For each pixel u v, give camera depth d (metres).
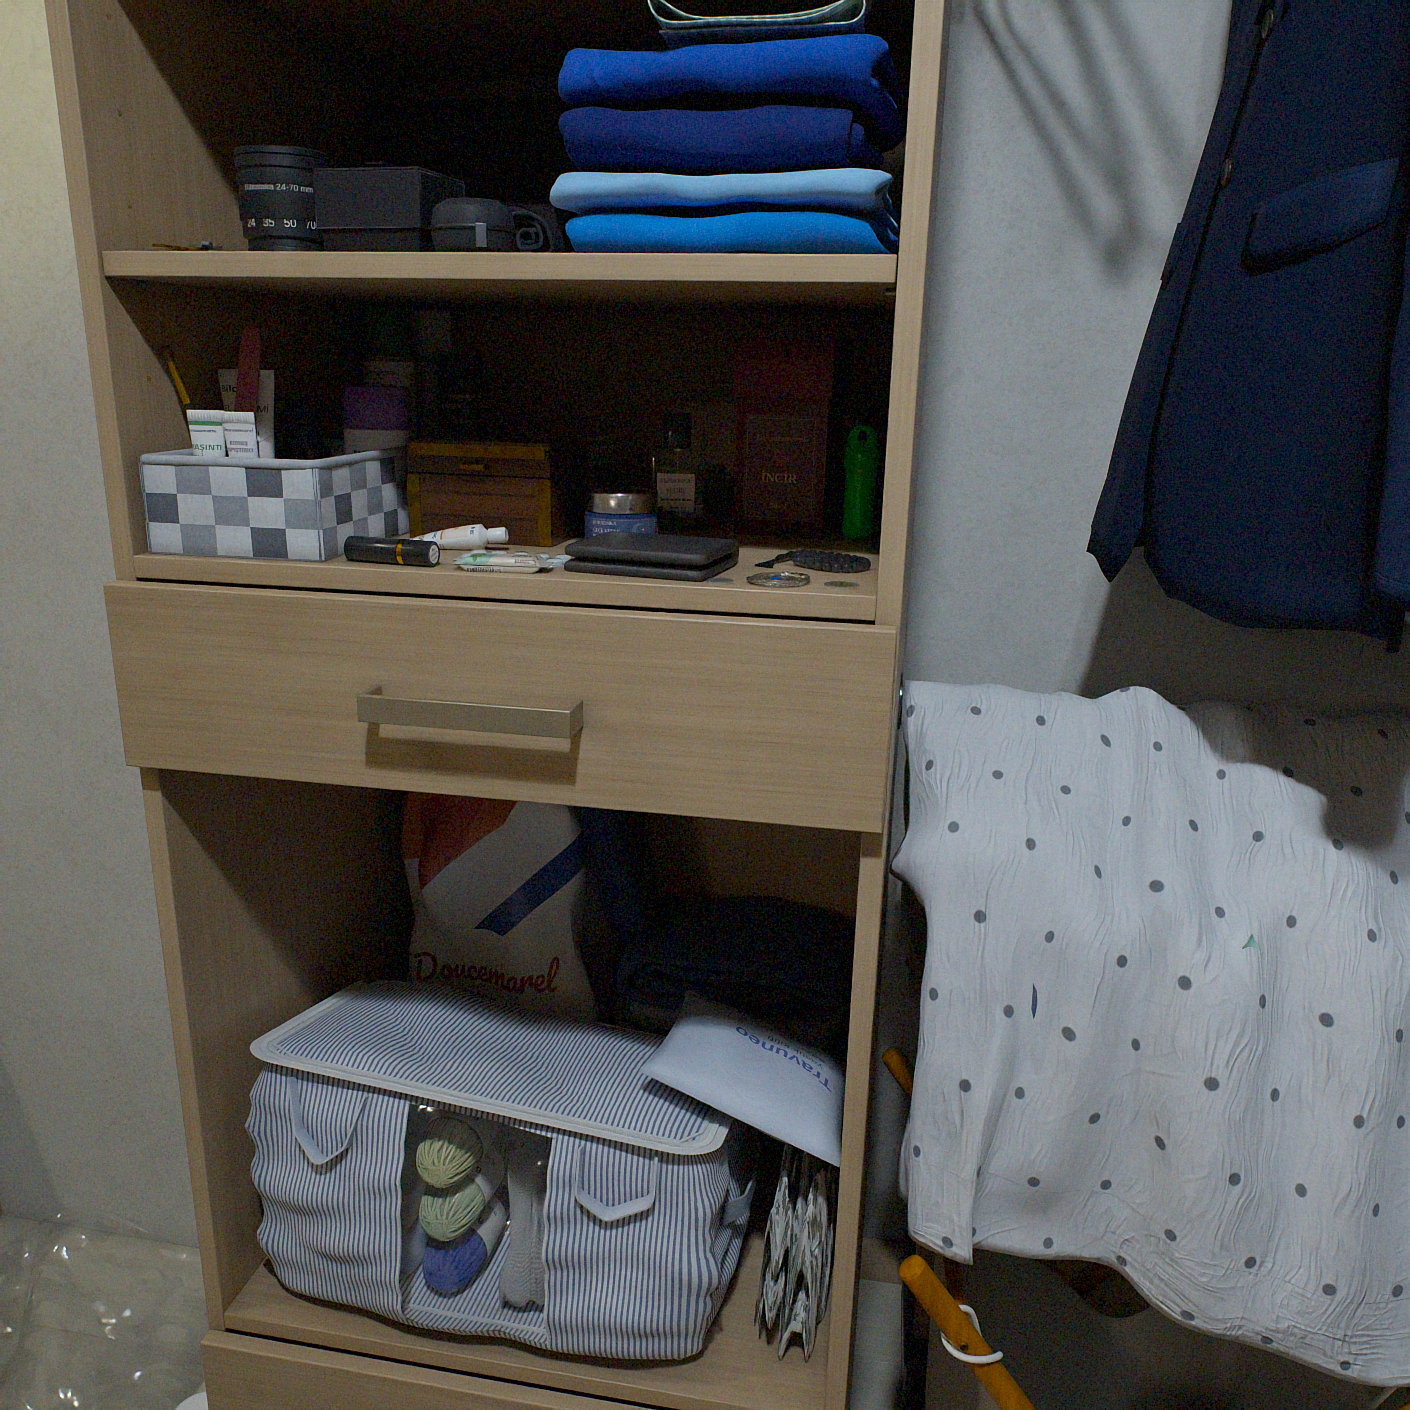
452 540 0.984
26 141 1.434
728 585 0.861
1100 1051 0.939
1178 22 1.320
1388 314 0.774
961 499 1.509
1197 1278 0.937
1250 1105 0.908
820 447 1.073
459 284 0.888
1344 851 0.935
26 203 1.456
